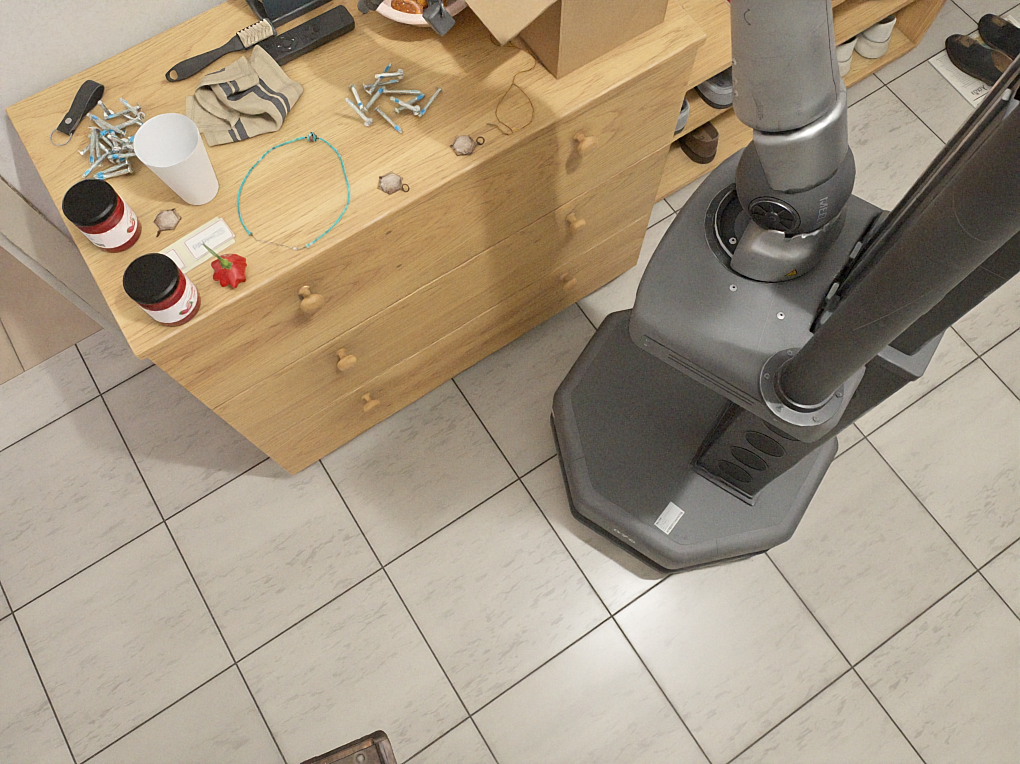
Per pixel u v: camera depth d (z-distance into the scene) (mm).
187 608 1638
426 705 1568
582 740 1543
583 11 1031
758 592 1634
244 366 1175
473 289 1416
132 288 931
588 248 1568
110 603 1643
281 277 1032
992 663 1582
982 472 1714
